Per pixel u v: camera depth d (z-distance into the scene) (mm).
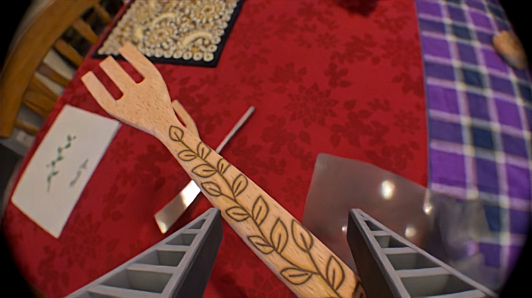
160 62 465
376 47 435
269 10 505
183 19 516
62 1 509
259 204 111
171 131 149
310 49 446
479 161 326
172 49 477
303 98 401
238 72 438
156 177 366
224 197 117
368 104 385
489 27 439
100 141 401
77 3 545
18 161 1185
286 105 398
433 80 392
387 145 352
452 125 354
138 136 401
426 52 419
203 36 484
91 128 415
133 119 164
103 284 66
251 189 117
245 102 409
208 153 134
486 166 322
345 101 391
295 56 442
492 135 340
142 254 79
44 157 403
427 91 384
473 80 386
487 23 444
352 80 407
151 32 509
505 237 277
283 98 405
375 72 410
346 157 351
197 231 94
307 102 397
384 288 67
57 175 384
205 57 457
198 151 135
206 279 90
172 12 533
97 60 498
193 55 463
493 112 356
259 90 417
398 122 366
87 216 349
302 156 358
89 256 323
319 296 87
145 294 62
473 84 382
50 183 378
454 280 63
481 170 320
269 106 401
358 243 94
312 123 380
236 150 372
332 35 457
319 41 453
